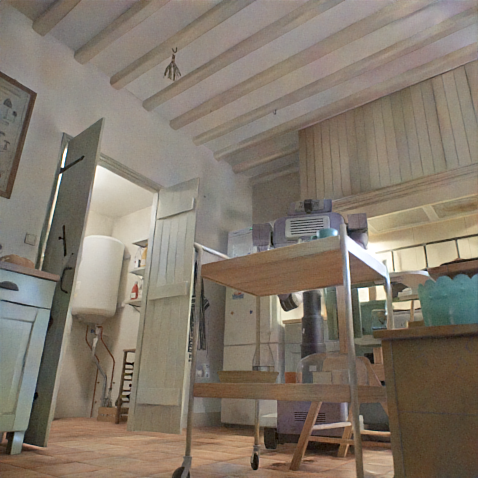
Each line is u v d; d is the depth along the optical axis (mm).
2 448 2032
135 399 3069
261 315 3545
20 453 1898
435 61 3176
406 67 3272
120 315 4516
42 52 2952
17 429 1862
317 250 1255
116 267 4485
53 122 2916
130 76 3332
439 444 890
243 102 3711
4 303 1921
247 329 3591
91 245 4412
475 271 1403
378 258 3763
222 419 3464
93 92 3270
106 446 2188
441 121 3192
